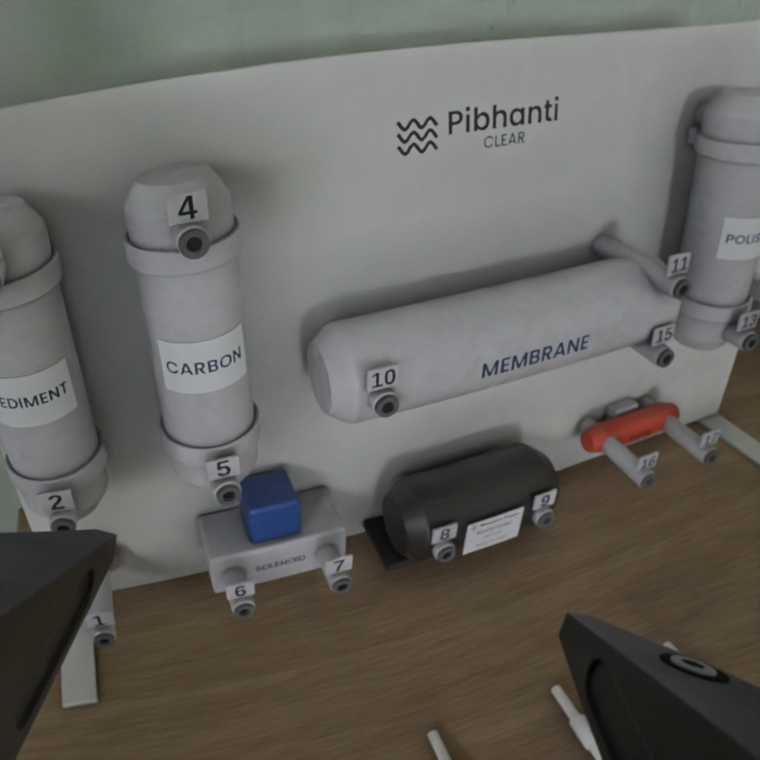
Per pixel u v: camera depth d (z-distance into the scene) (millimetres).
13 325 294
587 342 351
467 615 399
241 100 329
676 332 412
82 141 324
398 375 330
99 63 442
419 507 404
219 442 341
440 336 342
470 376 344
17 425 318
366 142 350
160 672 397
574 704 328
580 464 505
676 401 496
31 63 433
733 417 514
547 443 480
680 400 497
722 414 520
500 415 456
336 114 340
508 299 354
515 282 371
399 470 458
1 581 74
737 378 560
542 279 367
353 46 466
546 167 376
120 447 405
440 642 385
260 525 401
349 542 479
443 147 359
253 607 380
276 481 416
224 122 332
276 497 403
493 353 342
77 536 104
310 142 344
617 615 373
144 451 410
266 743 342
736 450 478
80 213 339
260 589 451
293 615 426
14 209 287
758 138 331
